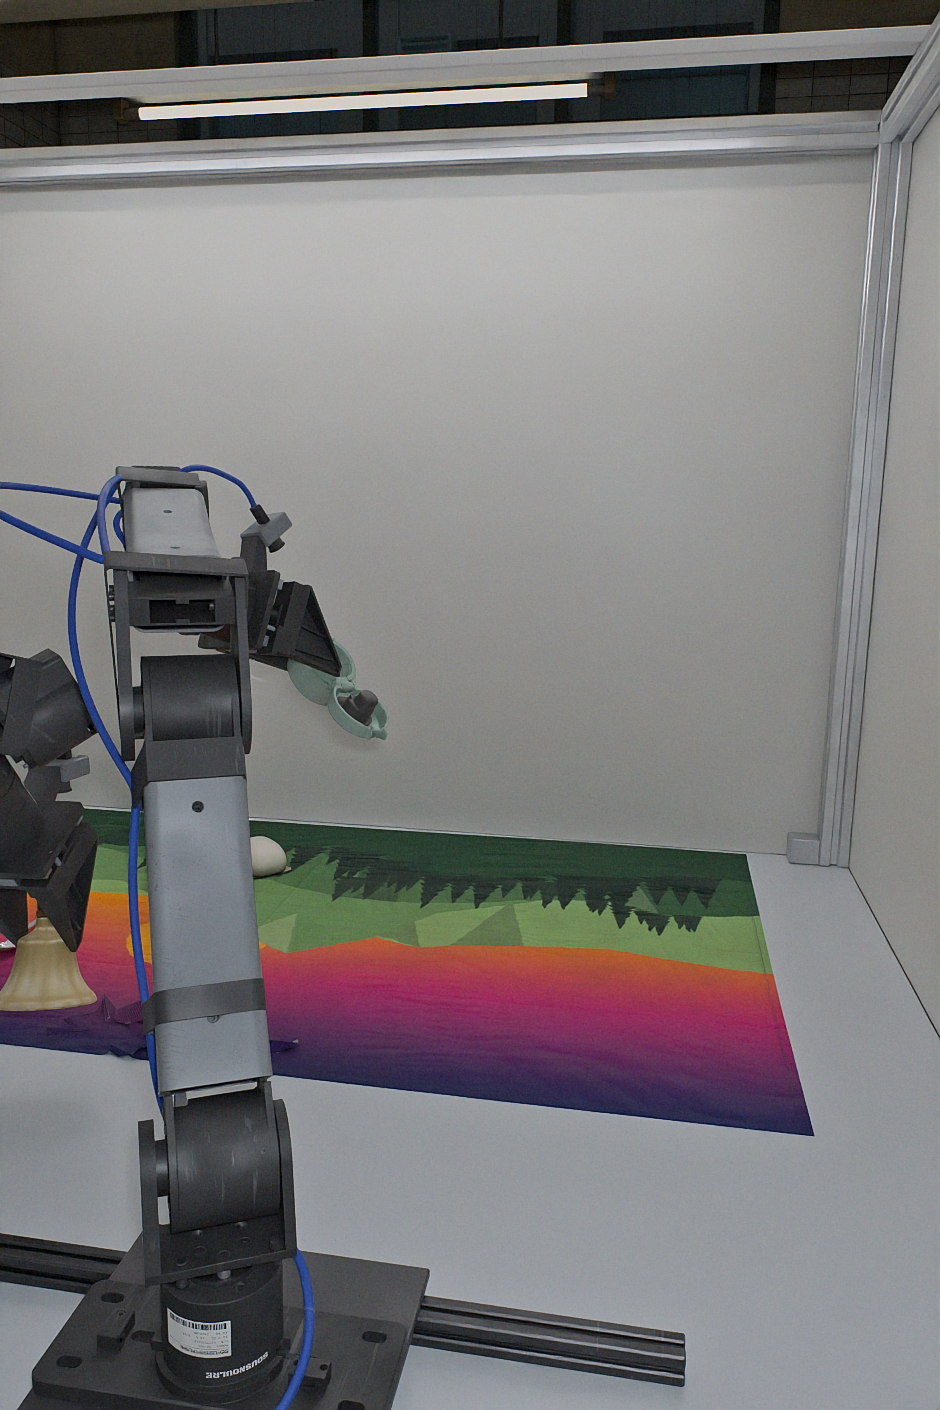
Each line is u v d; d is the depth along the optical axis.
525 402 1.467
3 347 1.587
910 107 1.178
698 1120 0.858
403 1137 0.830
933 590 1.101
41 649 1.667
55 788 0.862
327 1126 0.843
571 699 1.533
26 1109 0.859
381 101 2.583
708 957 1.168
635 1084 0.910
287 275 1.493
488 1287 0.673
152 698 0.625
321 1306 0.620
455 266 1.451
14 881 0.798
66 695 0.779
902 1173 0.795
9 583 1.656
